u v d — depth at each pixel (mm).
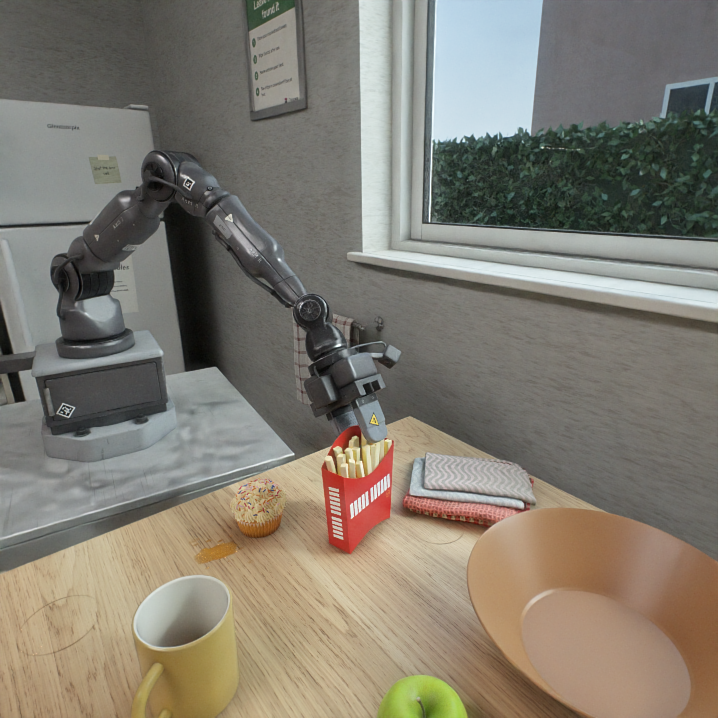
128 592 584
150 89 2272
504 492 705
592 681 466
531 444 1017
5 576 612
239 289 1992
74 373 870
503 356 1026
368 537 668
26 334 1618
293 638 521
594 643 504
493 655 499
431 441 916
